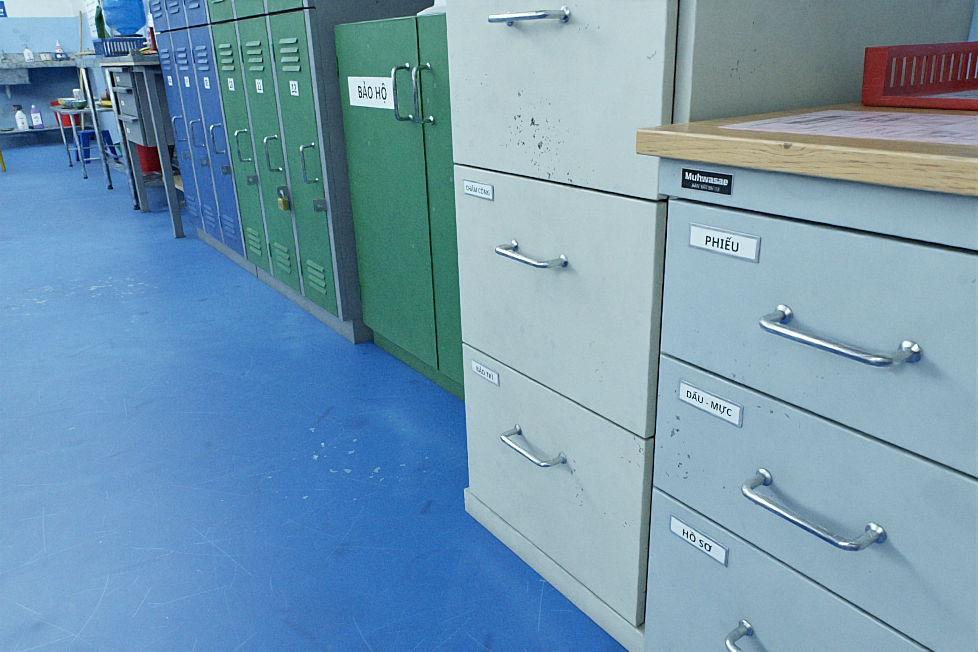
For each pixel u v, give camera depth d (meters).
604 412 0.982
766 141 0.600
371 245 2.002
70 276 3.037
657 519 0.851
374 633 1.114
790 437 0.671
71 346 2.286
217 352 2.199
